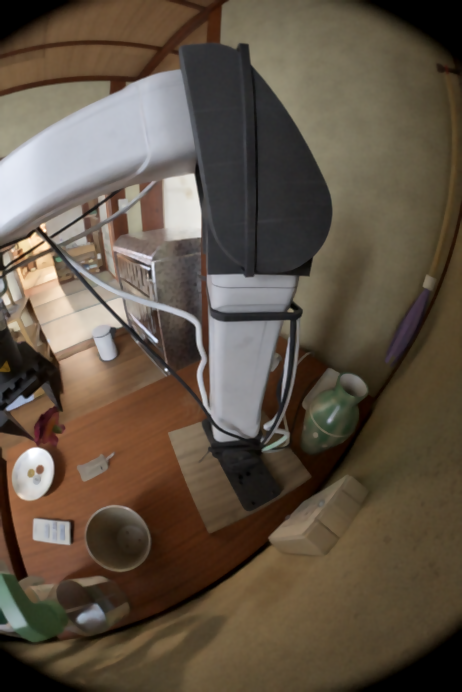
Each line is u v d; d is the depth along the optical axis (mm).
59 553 165
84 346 1777
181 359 1409
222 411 201
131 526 238
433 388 130
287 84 279
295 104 314
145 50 352
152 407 449
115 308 2415
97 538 186
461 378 82
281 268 97
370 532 71
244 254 91
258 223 83
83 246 3420
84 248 3460
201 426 400
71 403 1241
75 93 507
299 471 320
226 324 136
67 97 497
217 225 81
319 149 361
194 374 541
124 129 58
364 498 118
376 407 415
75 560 165
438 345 172
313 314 619
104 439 369
